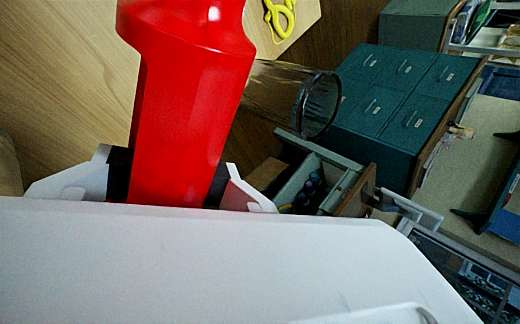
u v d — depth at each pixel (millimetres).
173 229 66
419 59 1866
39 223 55
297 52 1687
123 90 310
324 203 1390
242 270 63
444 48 2169
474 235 1584
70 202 63
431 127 1497
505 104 2043
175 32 62
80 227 57
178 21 64
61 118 276
